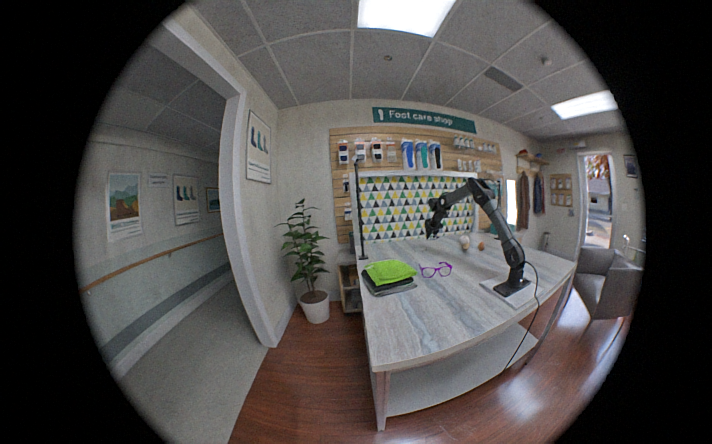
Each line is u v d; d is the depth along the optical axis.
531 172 1.794
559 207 1.604
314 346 1.169
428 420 0.439
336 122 1.587
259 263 1.186
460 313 0.389
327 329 1.399
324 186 1.704
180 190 1.335
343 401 0.655
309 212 1.740
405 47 0.703
